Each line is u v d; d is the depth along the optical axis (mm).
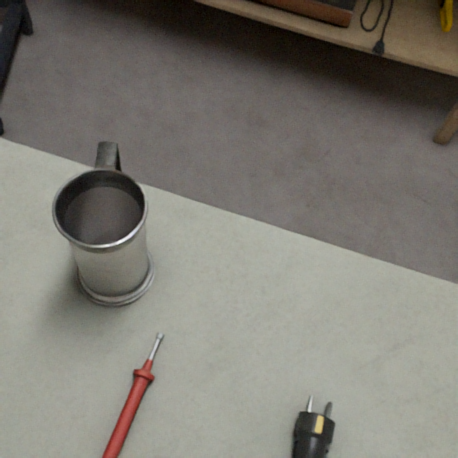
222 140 1837
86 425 558
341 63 2039
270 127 1880
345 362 610
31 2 2030
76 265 633
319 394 591
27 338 591
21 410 560
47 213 660
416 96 1996
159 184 1738
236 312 624
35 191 671
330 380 599
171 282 633
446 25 1717
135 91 1897
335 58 2047
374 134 1904
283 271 652
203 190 1742
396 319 638
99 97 1871
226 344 606
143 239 547
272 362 602
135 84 1910
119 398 572
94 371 582
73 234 559
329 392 593
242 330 615
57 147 1766
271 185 1774
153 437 558
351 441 574
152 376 567
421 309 646
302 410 582
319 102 1948
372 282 656
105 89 1888
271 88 1958
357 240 1709
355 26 1701
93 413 563
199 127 1853
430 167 1860
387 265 668
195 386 583
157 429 562
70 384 574
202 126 1856
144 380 566
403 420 588
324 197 1770
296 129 1885
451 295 658
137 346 597
